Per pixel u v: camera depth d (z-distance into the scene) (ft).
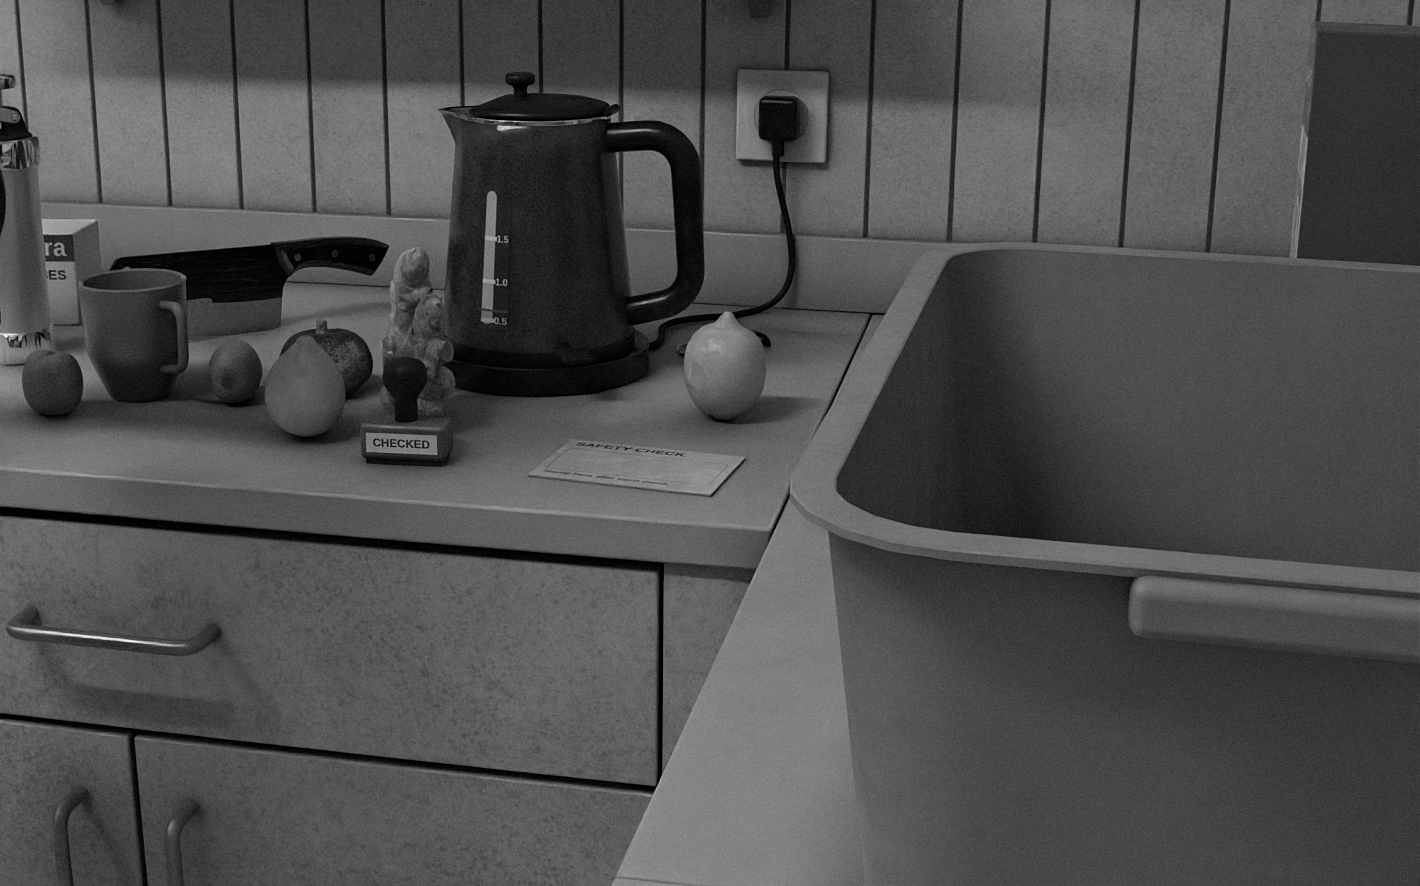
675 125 5.702
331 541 4.121
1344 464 3.325
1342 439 3.318
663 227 5.801
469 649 4.108
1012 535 3.472
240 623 4.211
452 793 4.221
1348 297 3.274
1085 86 5.418
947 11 5.439
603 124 4.796
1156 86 5.376
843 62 5.544
